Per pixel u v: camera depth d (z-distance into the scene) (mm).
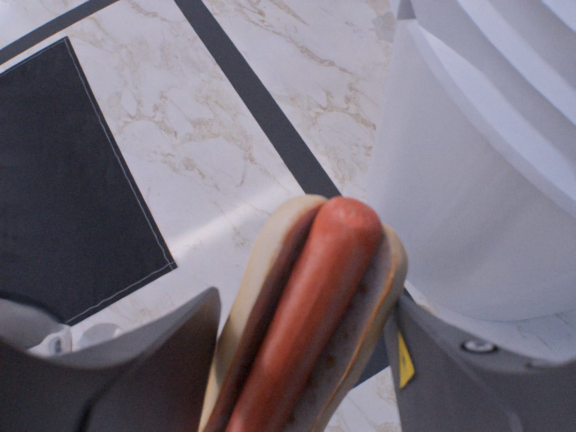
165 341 96
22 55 537
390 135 295
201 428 148
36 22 556
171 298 419
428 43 171
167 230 443
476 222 233
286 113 483
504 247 230
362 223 112
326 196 448
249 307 131
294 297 124
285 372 133
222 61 512
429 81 203
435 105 207
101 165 471
